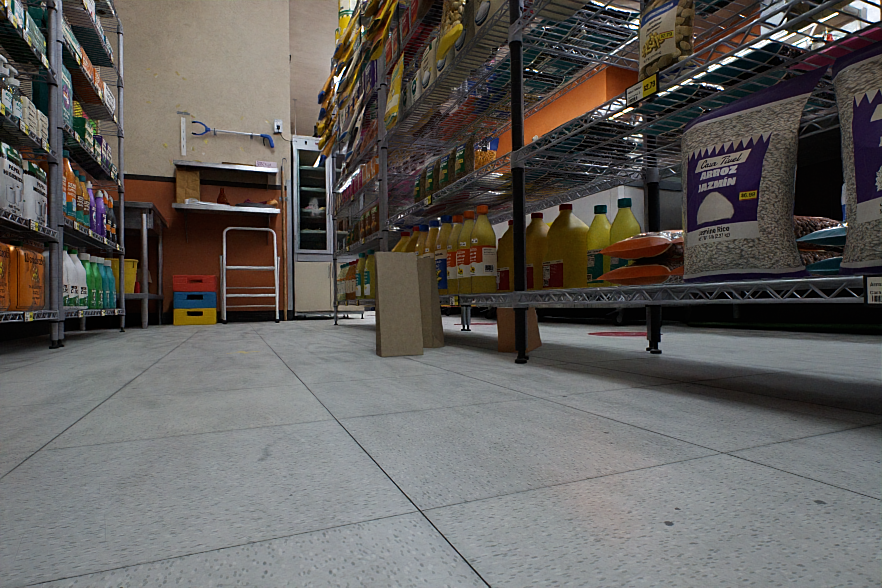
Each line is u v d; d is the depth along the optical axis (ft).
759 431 1.770
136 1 13.527
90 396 2.676
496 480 1.324
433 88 5.652
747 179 2.186
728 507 1.131
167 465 1.492
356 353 4.779
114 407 2.371
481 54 5.085
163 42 13.764
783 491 1.219
